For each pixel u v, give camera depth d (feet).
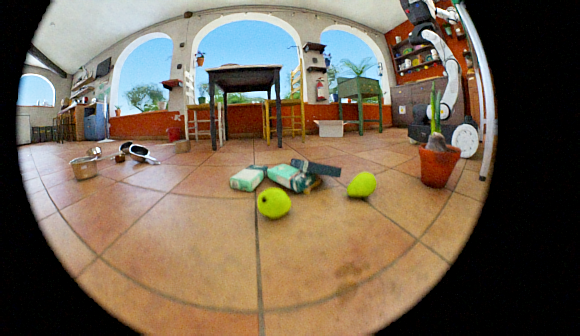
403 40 4.241
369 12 4.592
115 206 0.701
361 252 0.396
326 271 0.361
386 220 0.541
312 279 0.335
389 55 6.157
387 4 3.278
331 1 4.774
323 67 5.607
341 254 0.441
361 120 4.439
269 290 0.309
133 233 0.508
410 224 0.371
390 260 0.236
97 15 2.269
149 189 1.221
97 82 5.478
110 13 2.815
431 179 0.548
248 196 1.286
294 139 4.985
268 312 0.186
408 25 3.572
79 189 0.606
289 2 5.444
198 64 6.030
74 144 3.015
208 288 0.298
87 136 4.541
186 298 0.208
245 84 5.101
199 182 1.593
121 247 0.337
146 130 5.855
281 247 0.604
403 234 0.340
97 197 0.681
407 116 4.929
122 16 3.573
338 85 5.853
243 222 0.876
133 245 0.407
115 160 1.913
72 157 1.412
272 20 6.221
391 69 6.201
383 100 6.384
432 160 0.559
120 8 2.967
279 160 2.516
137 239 0.473
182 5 4.818
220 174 1.902
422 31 1.153
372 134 4.487
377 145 2.685
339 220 0.745
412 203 0.537
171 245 0.537
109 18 3.079
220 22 6.143
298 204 1.073
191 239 0.637
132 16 4.011
